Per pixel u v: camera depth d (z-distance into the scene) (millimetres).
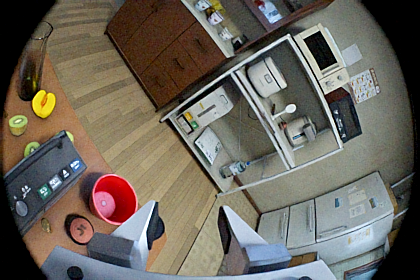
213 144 1807
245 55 1550
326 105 1093
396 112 1120
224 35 1201
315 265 53
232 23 1423
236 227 92
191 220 1506
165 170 1515
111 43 1499
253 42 1207
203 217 1626
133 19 1260
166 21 1197
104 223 381
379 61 1016
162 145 1594
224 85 1558
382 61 997
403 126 1121
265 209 2326
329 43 900
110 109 1294
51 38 931
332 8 1004
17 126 234
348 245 1322
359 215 1259
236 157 2106
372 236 1160
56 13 970
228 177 1923
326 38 892
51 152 234
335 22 1064
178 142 1765
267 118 1303
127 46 1412
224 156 2017
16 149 246
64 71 1021
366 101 1264
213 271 1421
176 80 1424
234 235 85
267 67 1171
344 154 1596
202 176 1841
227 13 1386
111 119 1275
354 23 974
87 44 1254
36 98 296
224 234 97
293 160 1420
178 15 1146
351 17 957
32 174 191
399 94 1025
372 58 1045
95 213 327
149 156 1442
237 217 104
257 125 1838
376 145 1381
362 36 997
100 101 1239
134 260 56
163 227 393
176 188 1529
